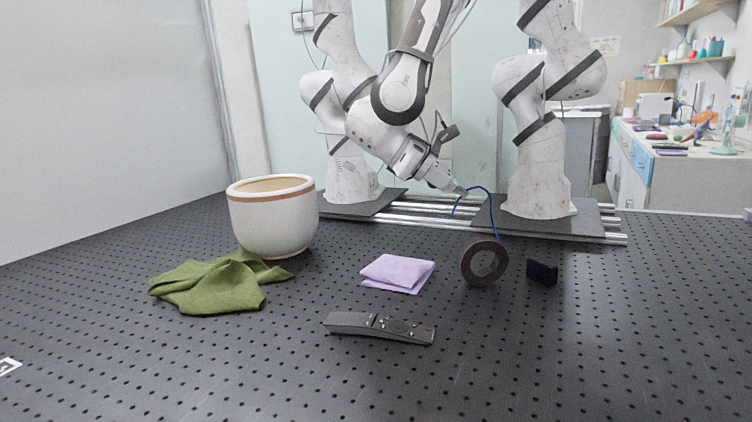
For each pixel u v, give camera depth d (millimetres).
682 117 3272
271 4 1441
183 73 1331
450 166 1337
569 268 756
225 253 920
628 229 927
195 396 487
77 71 1041
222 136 1503
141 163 1217
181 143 1342
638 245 839
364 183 1172
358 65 1063
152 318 665
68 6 1013
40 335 634
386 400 464
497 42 1166
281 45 1473
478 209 1067
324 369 521
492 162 1275
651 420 418
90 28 1063
